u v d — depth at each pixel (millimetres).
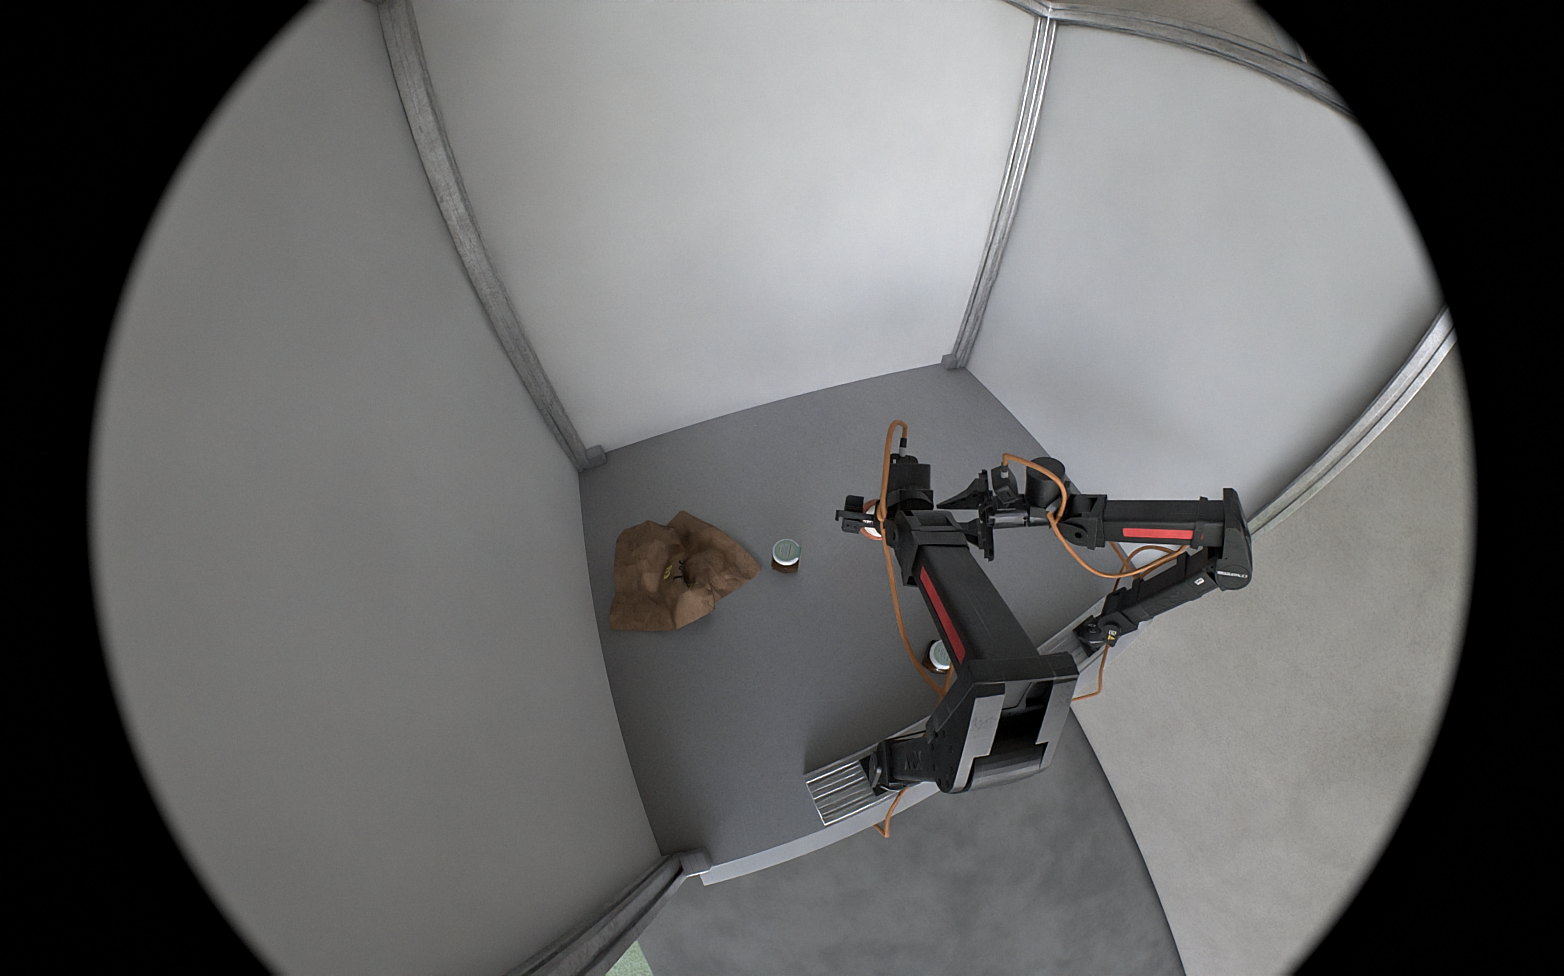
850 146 553
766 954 754
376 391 241
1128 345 611
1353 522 236
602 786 436
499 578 411
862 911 840
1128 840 824
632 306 689
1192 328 454
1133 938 553
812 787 527
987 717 213
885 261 803
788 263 737
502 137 340
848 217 685
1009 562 775
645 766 564
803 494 880
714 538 800
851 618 719
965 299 977
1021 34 349
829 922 822
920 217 725
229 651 65
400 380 281
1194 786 604
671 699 634
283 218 95
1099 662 635
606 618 717
